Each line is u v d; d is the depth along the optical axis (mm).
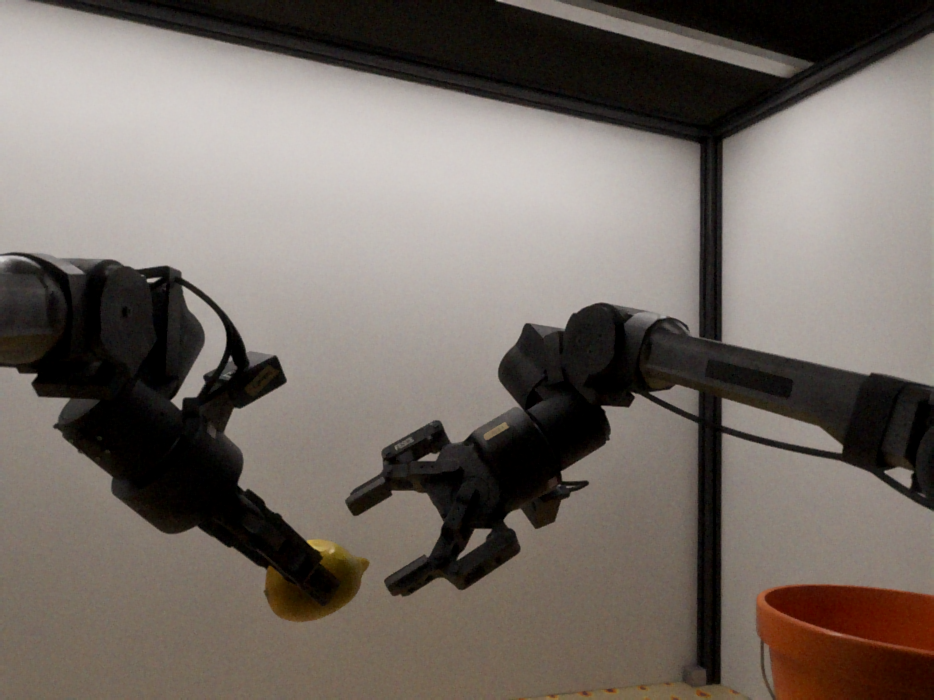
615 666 1213
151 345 435
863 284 1042
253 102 1075
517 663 1151
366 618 1071
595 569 1215
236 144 1061
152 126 1021
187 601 986
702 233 1344
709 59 2427
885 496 984
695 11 2409
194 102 1044
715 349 484
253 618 1014
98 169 991
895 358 986
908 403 384
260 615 1018
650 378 532
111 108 1003
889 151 1019
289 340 1064
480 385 1168
